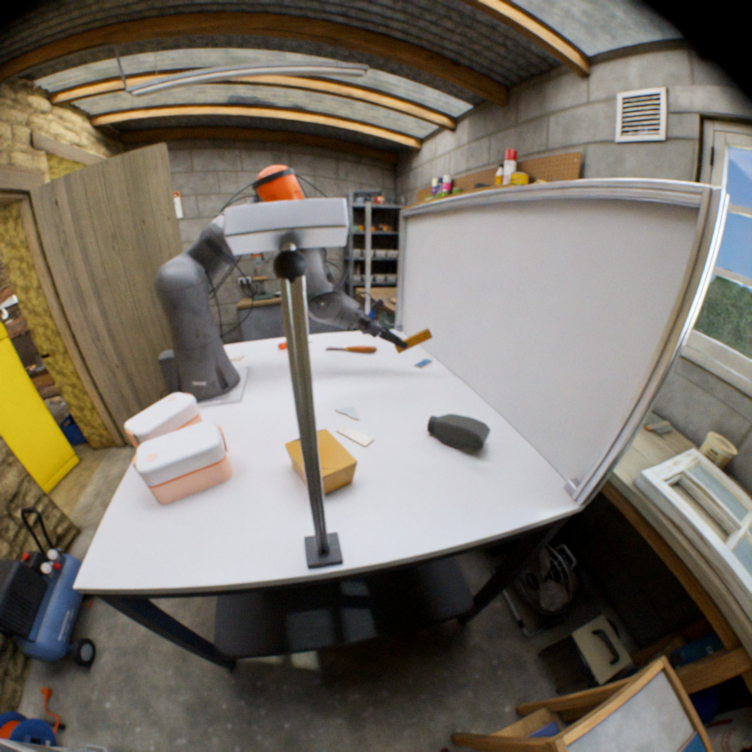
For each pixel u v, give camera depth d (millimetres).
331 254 2883
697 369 566
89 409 1840
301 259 188
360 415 791
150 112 1236
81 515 1500
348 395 886
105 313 1431
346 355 1168
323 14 527
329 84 1090
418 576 1001
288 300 206
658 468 487
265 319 2761
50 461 1657
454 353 983
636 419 351
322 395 891
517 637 948
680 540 368
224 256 714
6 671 616
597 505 1077
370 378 981
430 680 866
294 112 1503
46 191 872
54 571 844
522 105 809
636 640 786
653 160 435
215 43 682
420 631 1025
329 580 474
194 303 701
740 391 442
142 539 471
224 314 3074
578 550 1192
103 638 933
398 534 483
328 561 433
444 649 956
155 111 1243
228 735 711
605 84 396
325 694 847
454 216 775
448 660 920
